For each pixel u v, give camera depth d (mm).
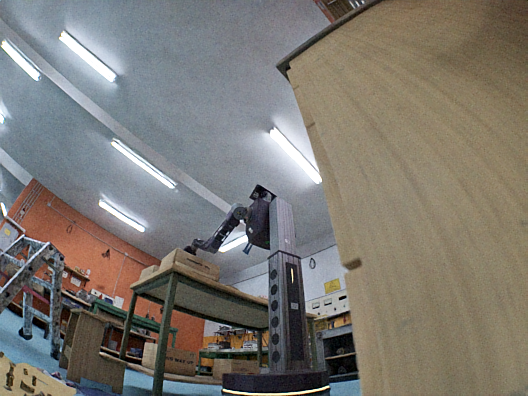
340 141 202
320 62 354
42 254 918
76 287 3391
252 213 1538
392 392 65
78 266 3675
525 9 74
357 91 227
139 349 3442
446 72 145
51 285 962
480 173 93
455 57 143
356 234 138
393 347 81
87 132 2846
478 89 113
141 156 2970
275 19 2012
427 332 74
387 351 82
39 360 503
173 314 5029
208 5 1860
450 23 167
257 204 1536
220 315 1861
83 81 2259
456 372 51
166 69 2352
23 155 2972
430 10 210
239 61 2357
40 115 2460
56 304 946
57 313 930
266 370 1478
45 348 863
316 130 268
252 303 1514
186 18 1940
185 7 1845
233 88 2594
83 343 683
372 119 187
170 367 1083
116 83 2381
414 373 65
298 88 387
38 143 2839
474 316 61
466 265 78
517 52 85
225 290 1364
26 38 1483
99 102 2530
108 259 4413
